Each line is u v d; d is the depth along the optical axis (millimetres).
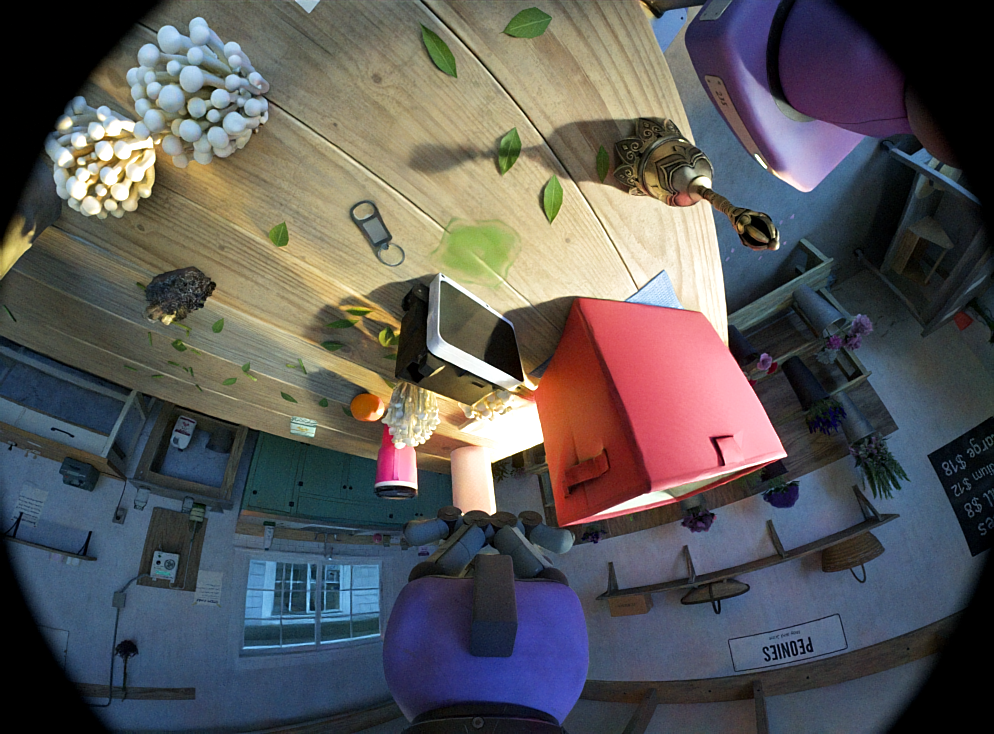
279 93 143
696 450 270
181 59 74
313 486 2109
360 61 141
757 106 170
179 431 1609
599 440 331
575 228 305
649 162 201
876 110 86
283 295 319
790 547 1336
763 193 973
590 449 355
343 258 297
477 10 123
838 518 1174
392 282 339
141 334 295
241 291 296
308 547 2259
